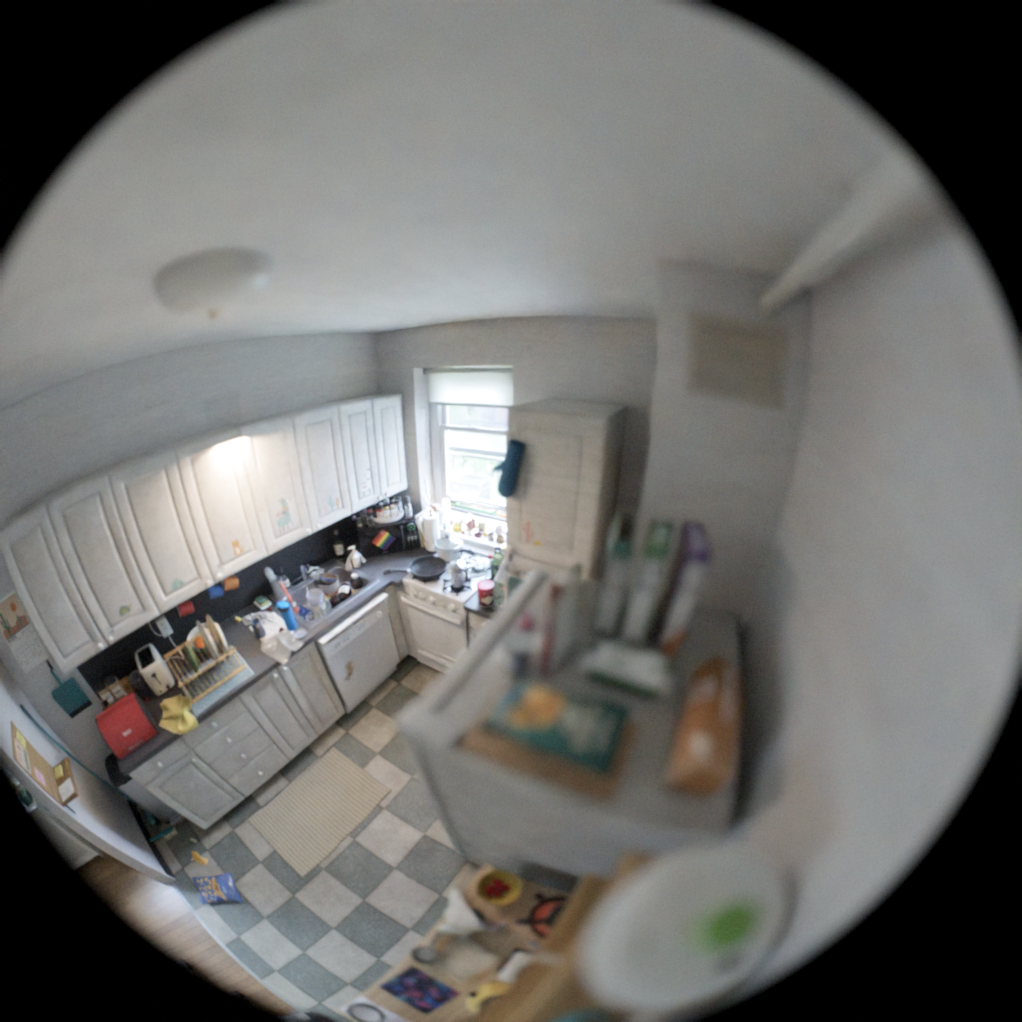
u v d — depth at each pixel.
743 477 0.773
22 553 0.399
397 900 0.927
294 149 0.205
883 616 0.234
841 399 0.425
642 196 0.372
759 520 0.782
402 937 0.689
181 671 1.292
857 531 0.353
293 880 0.877
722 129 0.142
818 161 0.099
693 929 0.104
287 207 0.354
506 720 0.549
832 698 0.291
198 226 0.288
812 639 0.428
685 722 0.490
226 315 0.938
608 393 1.859
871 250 0.184
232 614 1.814
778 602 0.651
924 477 0.181
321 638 1.826
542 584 1.089
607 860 0.495
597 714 0.553
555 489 1.573
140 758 0.696
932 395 0.147
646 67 0.086
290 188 0.298
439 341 2.253
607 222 0.507
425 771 0.664
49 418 0.580
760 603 0.780
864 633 0.270
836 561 0.411
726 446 0.773
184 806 0.839
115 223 0.132
